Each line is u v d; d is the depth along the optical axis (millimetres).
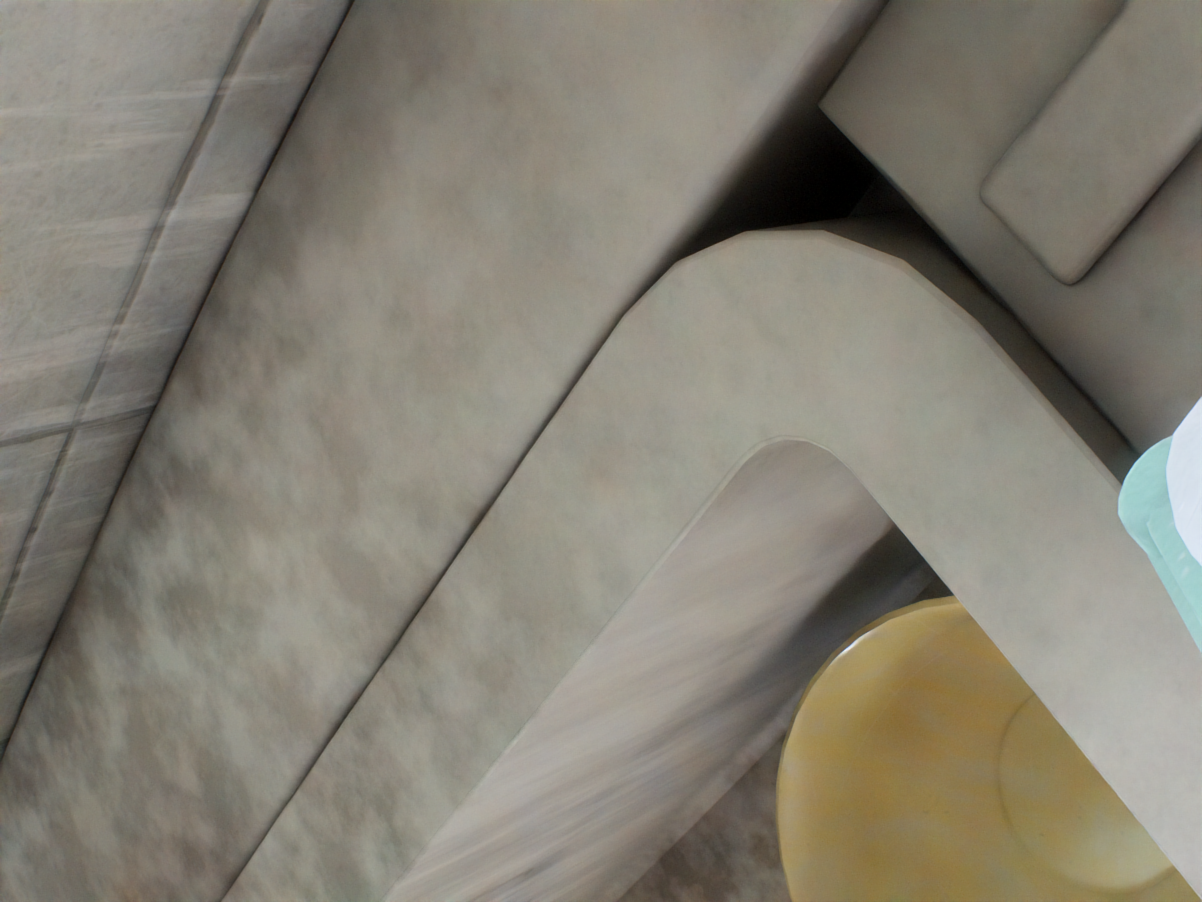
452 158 320
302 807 393
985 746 455
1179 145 234
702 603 348
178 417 395
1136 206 242
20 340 351
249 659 395
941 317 259
